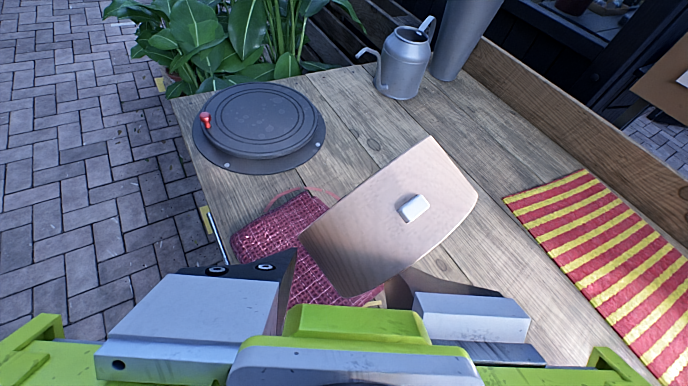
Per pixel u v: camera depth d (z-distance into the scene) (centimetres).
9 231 120.8
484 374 8.6
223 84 91.3
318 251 14.9
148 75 196.0
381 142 72.9
